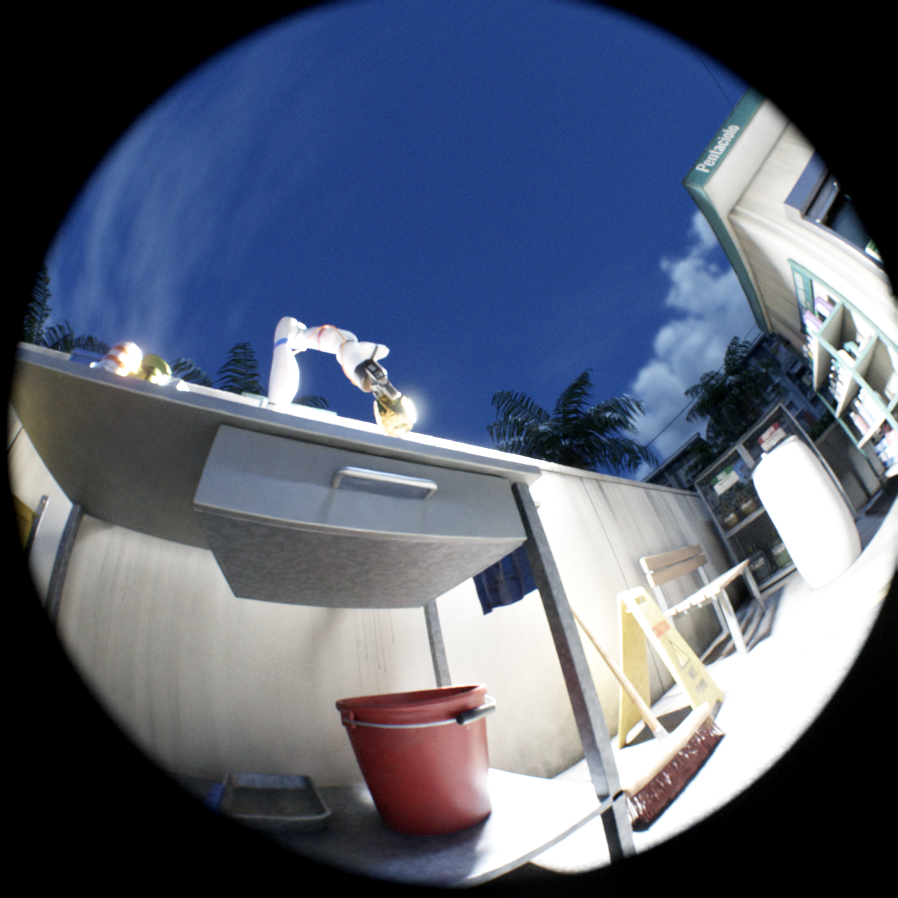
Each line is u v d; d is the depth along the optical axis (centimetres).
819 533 89.5
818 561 86.2
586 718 32.5
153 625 42.6
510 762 60.1
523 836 17.1
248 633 57.9
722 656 103.5
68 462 30.1
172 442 36.1
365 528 38.3
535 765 61.0
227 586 62.7
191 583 56.7
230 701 42.7
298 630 66.1
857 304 70.5
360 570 49.0
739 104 77.8
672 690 98.3
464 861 12.7
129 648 33.9
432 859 13.3
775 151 89.3
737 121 87.1
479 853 14.3
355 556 43.9
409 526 42.0
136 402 29.0
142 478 39.7
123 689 25.5
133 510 46.0
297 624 67.1
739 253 175.2
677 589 163.7
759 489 140.4
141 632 39.0
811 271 100.3
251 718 42.6
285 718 47.3
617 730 78.4
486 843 16.6
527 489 62.5
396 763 27.9
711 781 22.3
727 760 26.0
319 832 16.9
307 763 40.8
